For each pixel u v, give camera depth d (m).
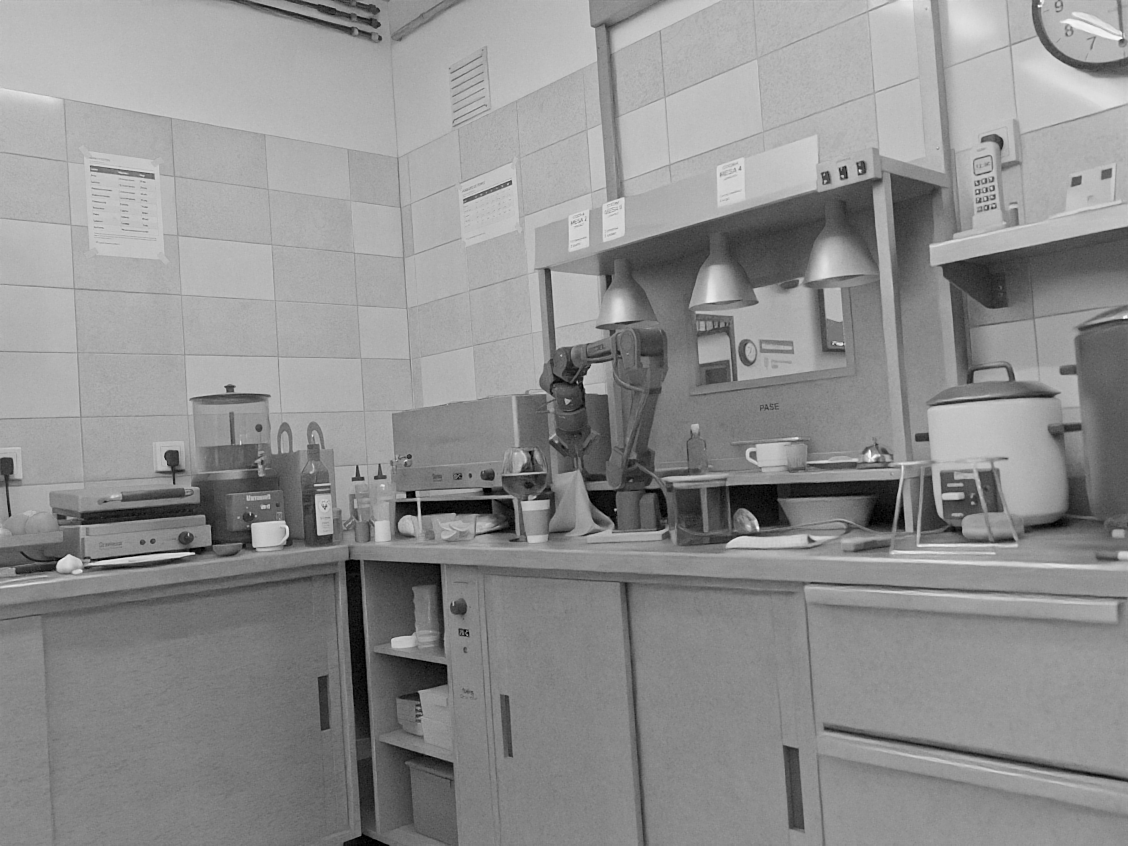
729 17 2.500
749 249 2.437
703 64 2.564
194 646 2.383
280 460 3.057
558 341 2.996
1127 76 1.840
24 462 2.717
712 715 1.820
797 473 2.028
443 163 3.397
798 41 2.357
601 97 2.785
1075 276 1.915
